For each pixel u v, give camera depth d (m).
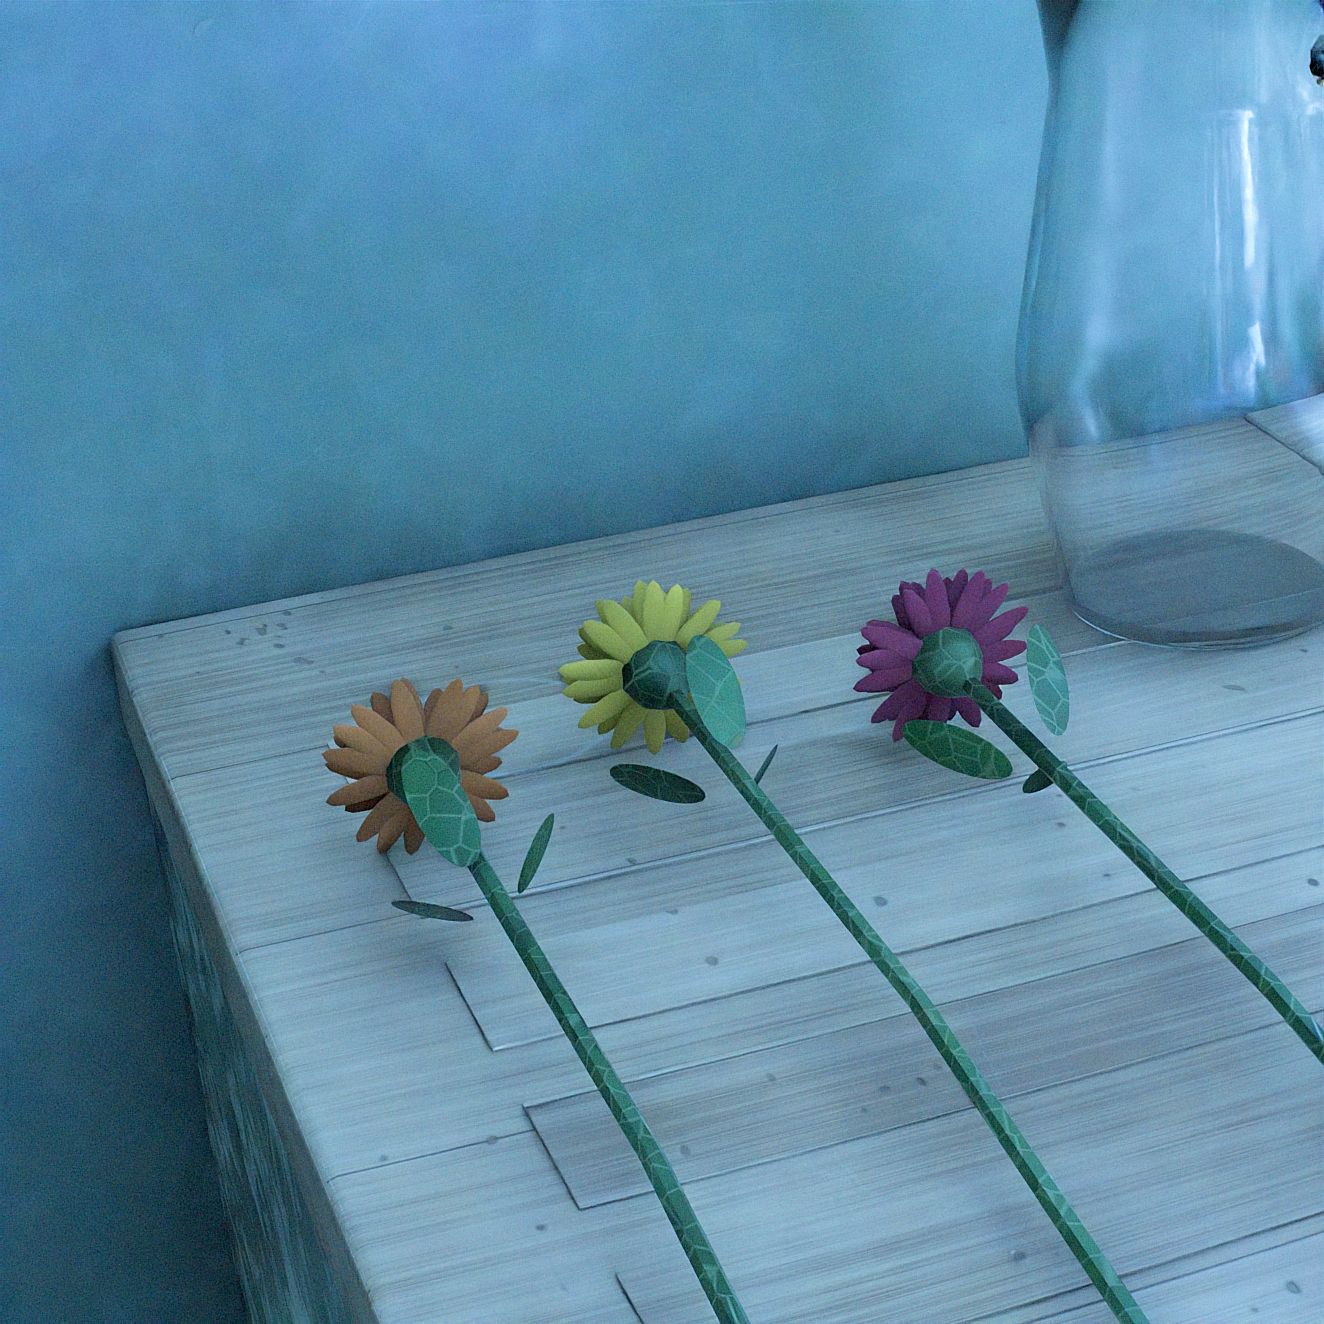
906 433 0.958
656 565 0.903
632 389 0.918
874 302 0.934
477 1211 0.575
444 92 0.856
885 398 0.950
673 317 0.912
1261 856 0.688
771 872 0.704
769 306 0.922
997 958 0.655
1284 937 0.650
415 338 0.886
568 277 0.895
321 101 0.844
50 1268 0.977
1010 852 0.701
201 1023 0.889
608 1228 0.566
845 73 0.898
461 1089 0.620
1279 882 0.677
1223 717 0.763
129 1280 0.990
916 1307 0.531
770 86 0.891
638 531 0.933
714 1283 0.519
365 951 0.681
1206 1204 0.553
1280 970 0.636
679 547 0.916
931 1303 0.532
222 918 0.704
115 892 0.927
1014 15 0.909
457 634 0.863
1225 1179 0.561
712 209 0.902
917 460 0.964
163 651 0.868
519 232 0.883
